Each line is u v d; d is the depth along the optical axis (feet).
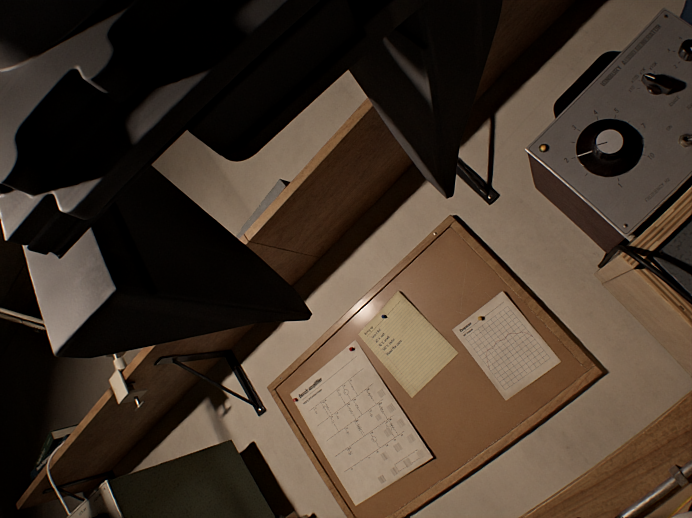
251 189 3.359
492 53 2.277
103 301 0.229
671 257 1.236
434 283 2.513
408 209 2.702
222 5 0.172
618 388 2.008
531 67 2.465
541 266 2.282
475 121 2.583
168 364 2.741
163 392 3.035
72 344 0.234
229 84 0.182
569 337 2.117
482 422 2.264
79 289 0.239
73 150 0.182
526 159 2.405
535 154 1.535
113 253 0.248
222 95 0.182
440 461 2.332
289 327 2.989
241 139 0.205
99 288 0.233
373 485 2.485
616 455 1.876
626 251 1.241
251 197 3.346
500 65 2.429
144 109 0.171
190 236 0.347
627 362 2.009
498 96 2.537
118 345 0.266
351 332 2.718
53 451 3.133
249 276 0.386
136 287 0.243
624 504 1.814
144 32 0.180
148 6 0.172
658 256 1.255
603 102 1.434
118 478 1.994
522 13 2.147
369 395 2.586
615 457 1.876
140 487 2.049
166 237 0.312
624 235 1.356
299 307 0.435
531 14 2.205
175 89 0.167
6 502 4.674
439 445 2.350
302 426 2.779
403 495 2.395
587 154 1.431
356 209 2.706
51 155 0.188
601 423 2.018
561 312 2.198
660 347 1.946
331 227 2.684
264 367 3.037
